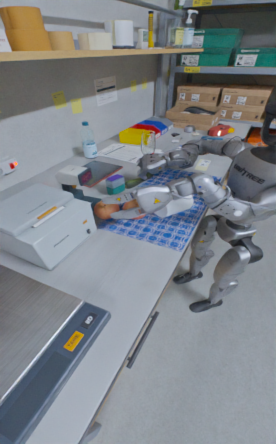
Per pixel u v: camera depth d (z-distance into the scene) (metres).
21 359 0.359
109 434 0.890
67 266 0.584
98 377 0.384
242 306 1.331
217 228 0.948
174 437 0.880
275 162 0.611
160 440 0.874
